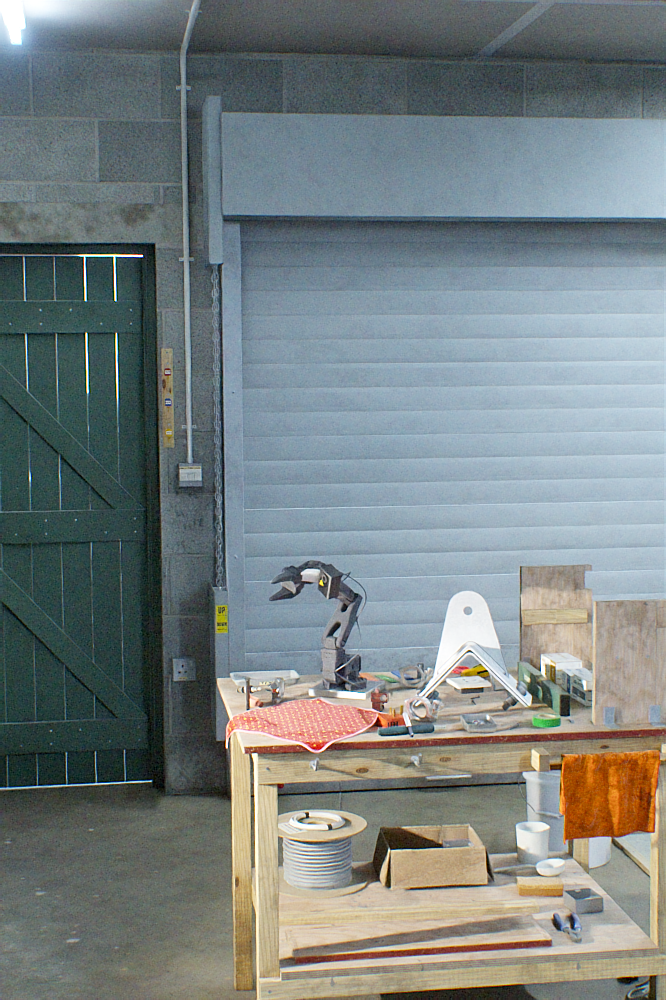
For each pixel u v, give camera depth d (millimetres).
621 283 5850
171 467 5678
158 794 5791
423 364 5747
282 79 5612
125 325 5757
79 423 5786
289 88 5619
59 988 4003
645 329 5871
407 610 5794
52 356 5749
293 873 3844
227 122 5300
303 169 5354
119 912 4551
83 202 5546
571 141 5486
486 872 3846
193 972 4099
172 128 5569
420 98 5693
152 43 5425
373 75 5660
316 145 5353
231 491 5620
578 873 3955
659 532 5924
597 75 5784
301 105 5631
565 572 4012
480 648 3591
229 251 5541
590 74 5780
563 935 3530
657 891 3463
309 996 3343
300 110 5632
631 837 5226
